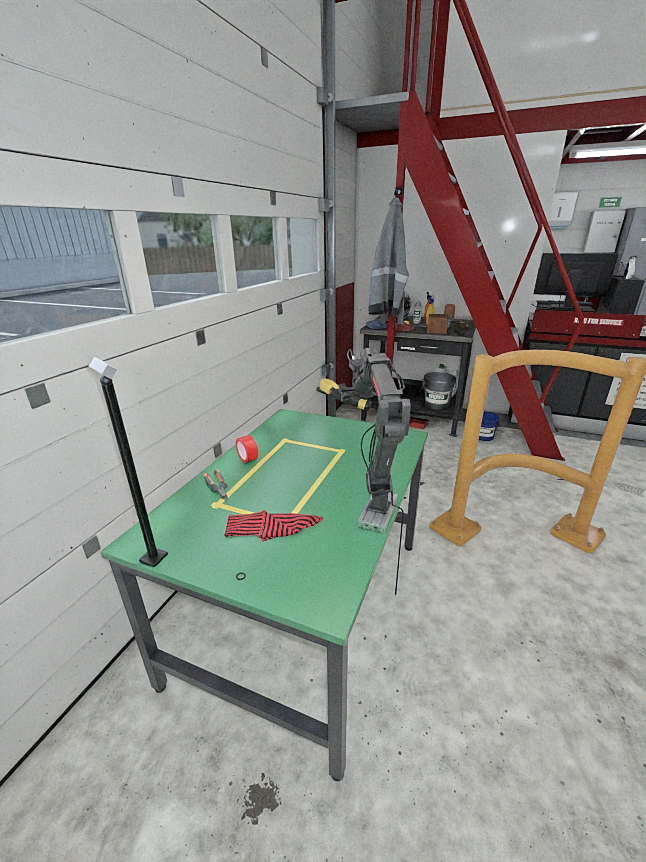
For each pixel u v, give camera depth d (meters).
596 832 1.206
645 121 2.733
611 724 1.467
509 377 3.016
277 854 1.173
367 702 1.546
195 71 1.611
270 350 2.519
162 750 1.412
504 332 2.900
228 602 1.108
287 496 1.515
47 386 1.262
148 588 1.834
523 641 1.765
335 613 1.050
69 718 1.509
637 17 2.561
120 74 1.321
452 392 3.795
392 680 1.620
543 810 1.253
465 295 2.896
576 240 4.778
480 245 3.091
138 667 1.682
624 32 2.608
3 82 1.033
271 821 1.238
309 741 1.431
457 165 3.232
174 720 1.498
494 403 3.908
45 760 1.389
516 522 2.476
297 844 1.191
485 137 3.092
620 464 3.061
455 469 3.028
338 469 1.680
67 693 1.514
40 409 1.253
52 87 1.140
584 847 1.177
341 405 4.158
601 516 2.517
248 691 1.373
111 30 1.271
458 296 3.632
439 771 1.347
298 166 2.479
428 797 1.286
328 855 1.169
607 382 3.305
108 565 1.599
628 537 2.344
